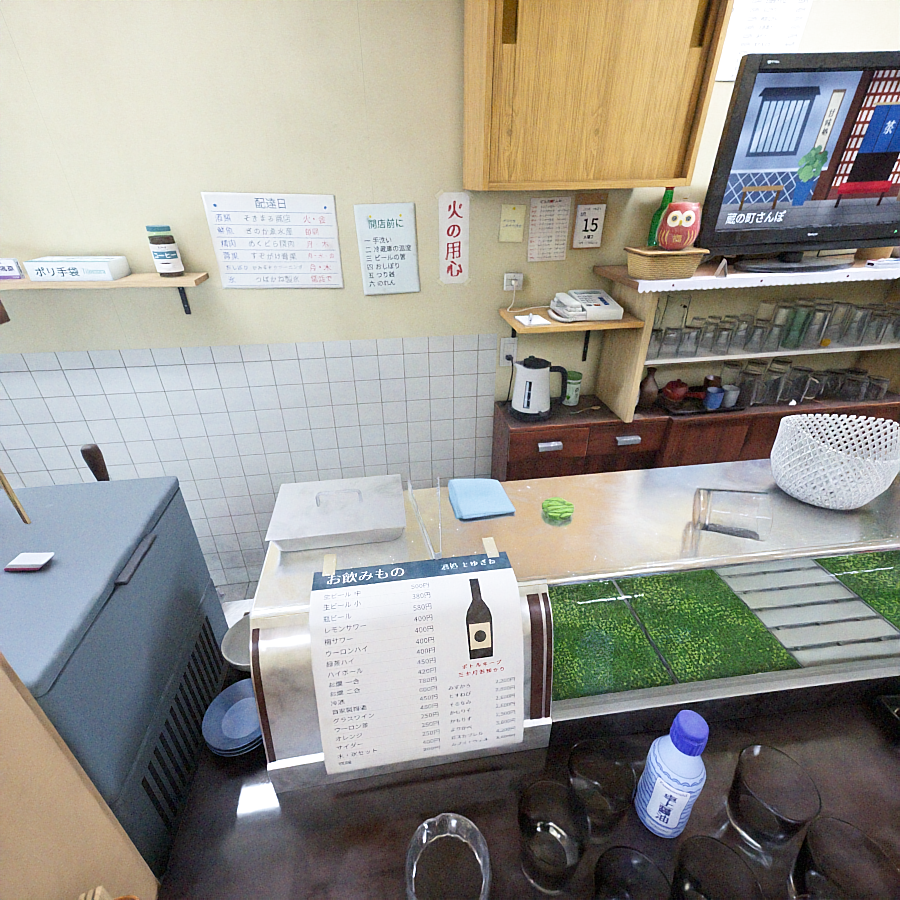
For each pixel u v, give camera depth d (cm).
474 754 73.6
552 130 132.3
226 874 62.9
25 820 42.1
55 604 58.4
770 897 61.0
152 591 72.5
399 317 182.7
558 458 196.1
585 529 78.8
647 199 175.4
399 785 71.2
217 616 96.8
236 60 140.3
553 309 179.5
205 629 90.4
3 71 135.2
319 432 201.5
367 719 67.1
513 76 125.1
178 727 77.8
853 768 73.8
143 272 162.9
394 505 78.6
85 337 170.3
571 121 131.9
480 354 195.0
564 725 73.4
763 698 77.7
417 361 192.4
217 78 141.6
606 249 181.9
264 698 64.1
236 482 207.4
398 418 203.8
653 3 124.3
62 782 46.4
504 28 121.3
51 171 146.7
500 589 67.6
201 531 217.1
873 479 83.9
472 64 136.9
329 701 65.3
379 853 64.4
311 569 71.1
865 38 162.0
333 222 163.5
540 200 169.8
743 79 137.3
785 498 86.3
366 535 74.2
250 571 232.6
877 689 81.1
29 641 53.8
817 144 149.8
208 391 185.9
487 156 132.2
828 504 81.3
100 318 168.0
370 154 155.7
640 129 137.4
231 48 138.9
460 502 84.2
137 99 141.4
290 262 167.7
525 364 182.4
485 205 168.1
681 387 199.5
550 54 124.2
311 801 69.6
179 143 147.5
